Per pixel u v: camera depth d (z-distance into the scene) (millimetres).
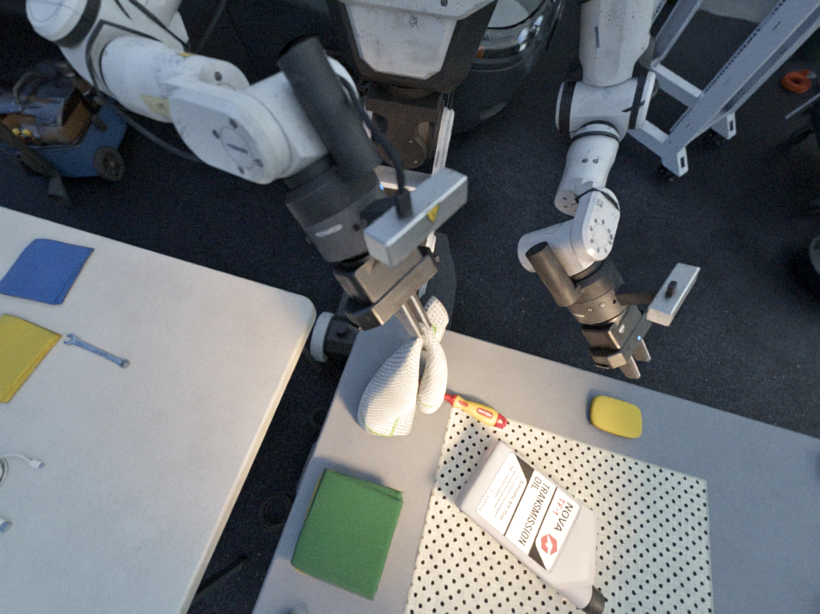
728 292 1707
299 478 1303
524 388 736
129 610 563
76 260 805
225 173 1887
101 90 372
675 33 2039
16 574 576
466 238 1776
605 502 653
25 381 702
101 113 1713
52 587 571
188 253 1676
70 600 566
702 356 1565
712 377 1527
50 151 1606
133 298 784
